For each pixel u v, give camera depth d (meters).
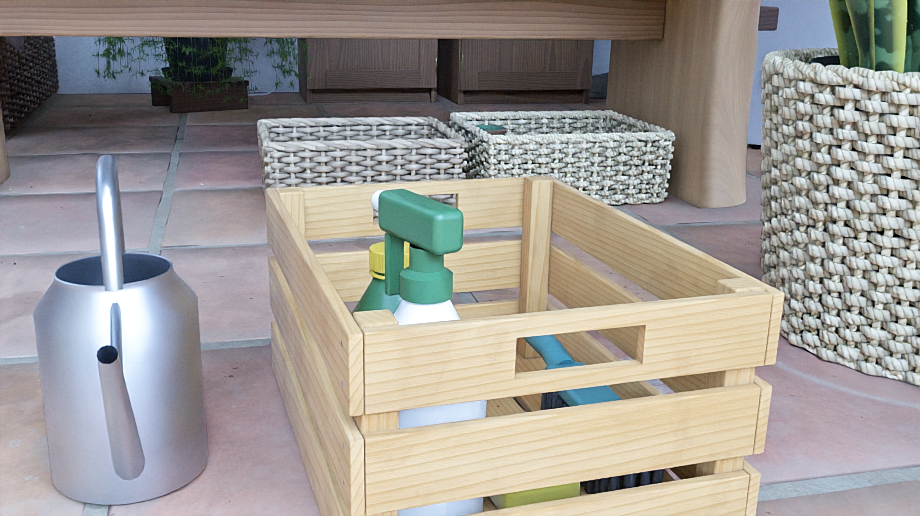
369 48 3.049
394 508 0.578
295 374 0.813
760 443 0.657
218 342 1.070
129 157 2.119
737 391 0.637
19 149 2.182
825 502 0.764
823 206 1.010
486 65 3.090
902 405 0.945
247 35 1.667
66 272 0.748
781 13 2.283
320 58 3.012
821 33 2.270
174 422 0.737
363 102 3.128
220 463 0.804
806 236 1.037
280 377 0.887
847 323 1.024
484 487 0.595
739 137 1.769
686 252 0.724
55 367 0.704
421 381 0.559
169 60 2.843
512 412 0.882
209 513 0.729
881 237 0.957
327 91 3.088
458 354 0.561
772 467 0.817
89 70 3.177
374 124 1.841
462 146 1.627
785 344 1.098
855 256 0.995
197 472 0.773
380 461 0.565
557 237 1.538
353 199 0.920
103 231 0.691
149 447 0.727
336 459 0.606
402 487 0.575
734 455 0.653
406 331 0.546
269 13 1.665
